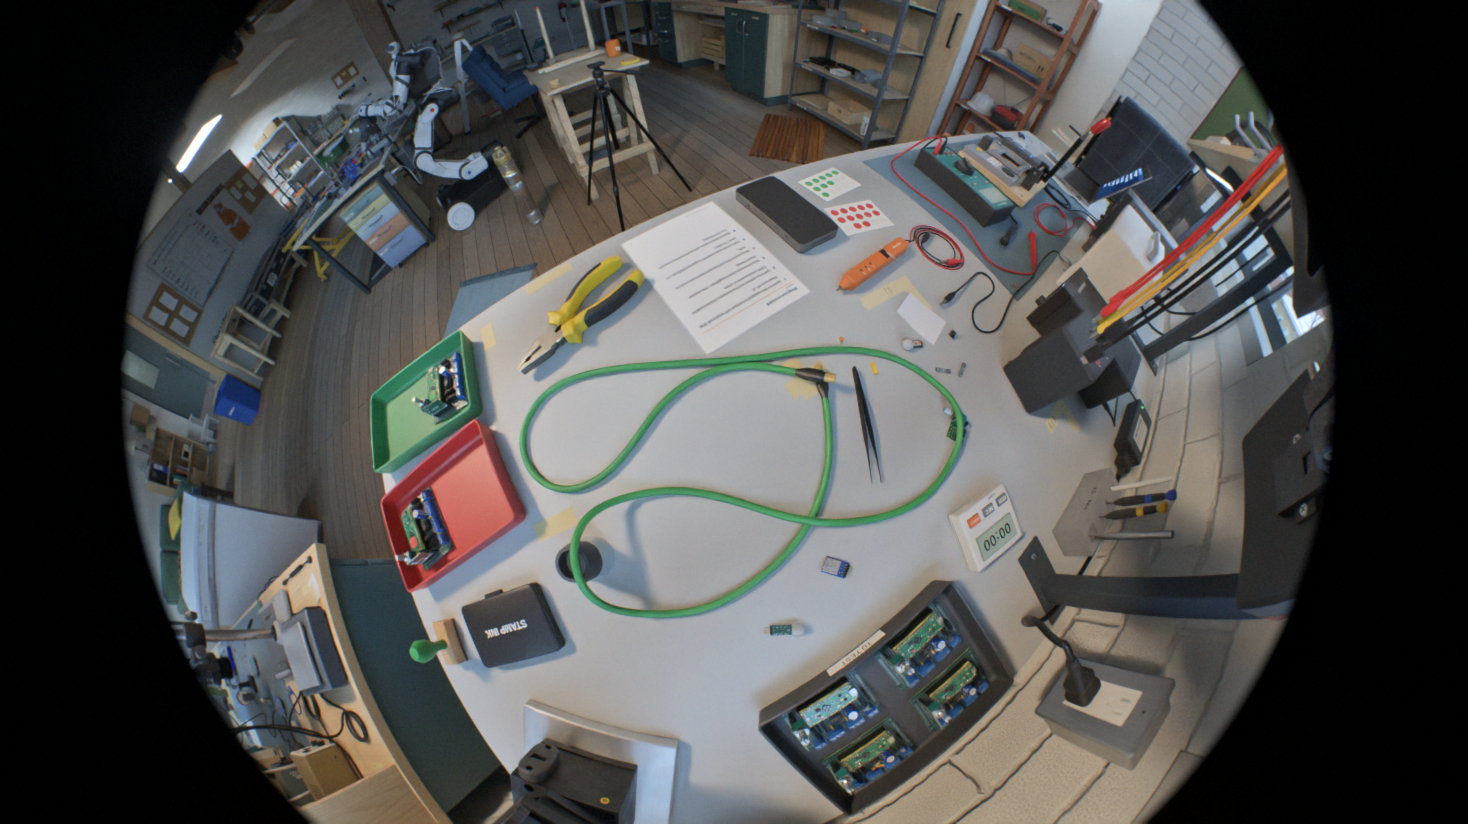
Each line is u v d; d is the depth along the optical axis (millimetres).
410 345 1398
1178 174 349
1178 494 169
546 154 2061
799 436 307
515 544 264
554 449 302
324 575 290
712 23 2205
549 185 1865
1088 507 225
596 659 226
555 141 2147
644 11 2422
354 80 1777
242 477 939
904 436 305
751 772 178
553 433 308
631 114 1147
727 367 326
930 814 106
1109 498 221
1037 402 286
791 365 334
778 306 361
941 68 1297
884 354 332
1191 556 103
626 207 1716
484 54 1495
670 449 303
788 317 356
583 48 1419
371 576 421
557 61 1311
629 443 297
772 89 2117
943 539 264
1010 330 355
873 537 269
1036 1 652
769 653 231
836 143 2029
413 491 273
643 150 1668
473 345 349
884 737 175
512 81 1777
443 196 1666
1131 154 498
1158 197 482
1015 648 208
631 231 412
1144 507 154
